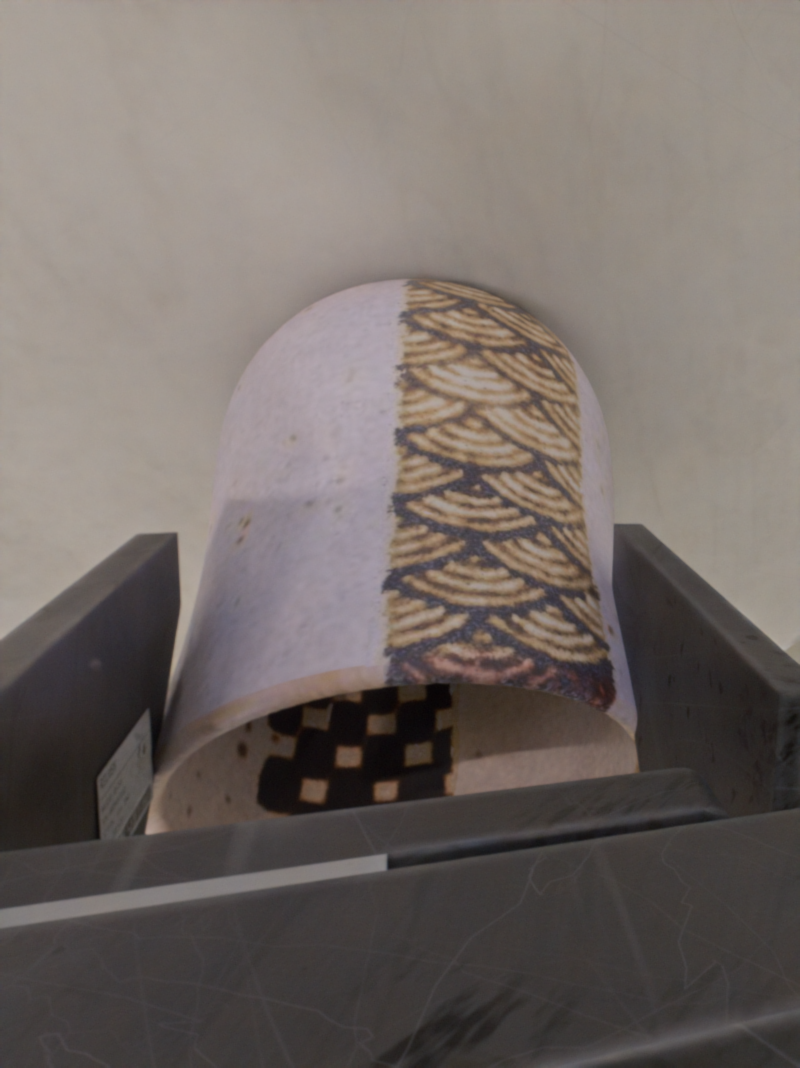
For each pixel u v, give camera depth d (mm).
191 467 190
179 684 116
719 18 149
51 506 189
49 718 79
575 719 164
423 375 144
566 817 67
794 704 80
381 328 149
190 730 108
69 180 144
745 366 206
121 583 99
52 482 185
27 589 204
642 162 164
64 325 161
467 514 130
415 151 153
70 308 159
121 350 167
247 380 152
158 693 113
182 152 145
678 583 112
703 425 216
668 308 189
